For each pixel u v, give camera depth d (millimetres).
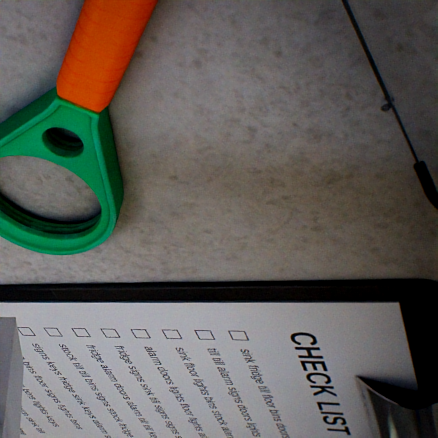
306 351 365
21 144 299
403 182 275
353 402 388
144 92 277
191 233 330
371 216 292
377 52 238
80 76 260
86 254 362
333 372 373
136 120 288
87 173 301
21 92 294
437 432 371
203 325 372
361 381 366
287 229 311
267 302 345
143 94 278
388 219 291
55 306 397
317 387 387
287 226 310
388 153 267
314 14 234
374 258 310
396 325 331
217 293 352
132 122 290
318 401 397
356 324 339
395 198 282
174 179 307
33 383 472
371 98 252
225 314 360
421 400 373
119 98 282
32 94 293
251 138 279
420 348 341
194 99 273
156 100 278
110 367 430
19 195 342
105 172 295
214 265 342
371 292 321
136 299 374
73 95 268
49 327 415
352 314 334
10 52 280
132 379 434
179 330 382
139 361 416
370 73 244
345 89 252
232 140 283
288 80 255
